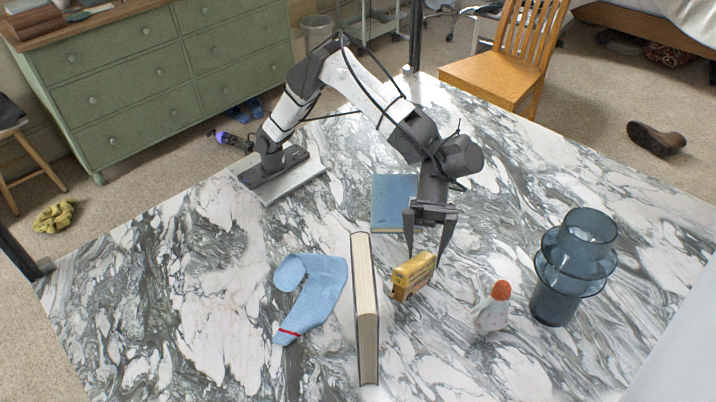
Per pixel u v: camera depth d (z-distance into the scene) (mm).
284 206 1151
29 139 2500
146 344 891
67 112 2144
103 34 2084
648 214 1087
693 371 377
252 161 1260
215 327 913
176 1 2241
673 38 2887
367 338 708
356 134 1355
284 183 1191
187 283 992
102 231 2240
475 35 2826
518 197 1144
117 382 837
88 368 858
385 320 911
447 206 805
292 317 917
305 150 1270
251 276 1000
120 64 2205
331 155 1289
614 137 2626
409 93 1506
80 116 2195
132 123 2398
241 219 1124
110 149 2384
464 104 1449
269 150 1140
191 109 2603
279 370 844
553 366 830
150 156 2653
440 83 1544
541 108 2859
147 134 2490
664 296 925
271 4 2621
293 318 915
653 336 863
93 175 2422
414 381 821
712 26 2672
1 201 2423
